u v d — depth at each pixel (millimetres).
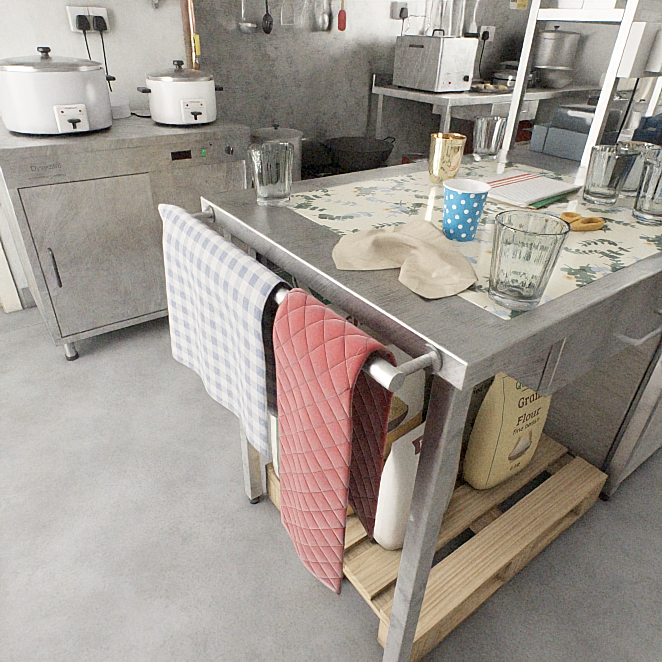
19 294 2346
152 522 1393
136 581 1246
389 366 537
